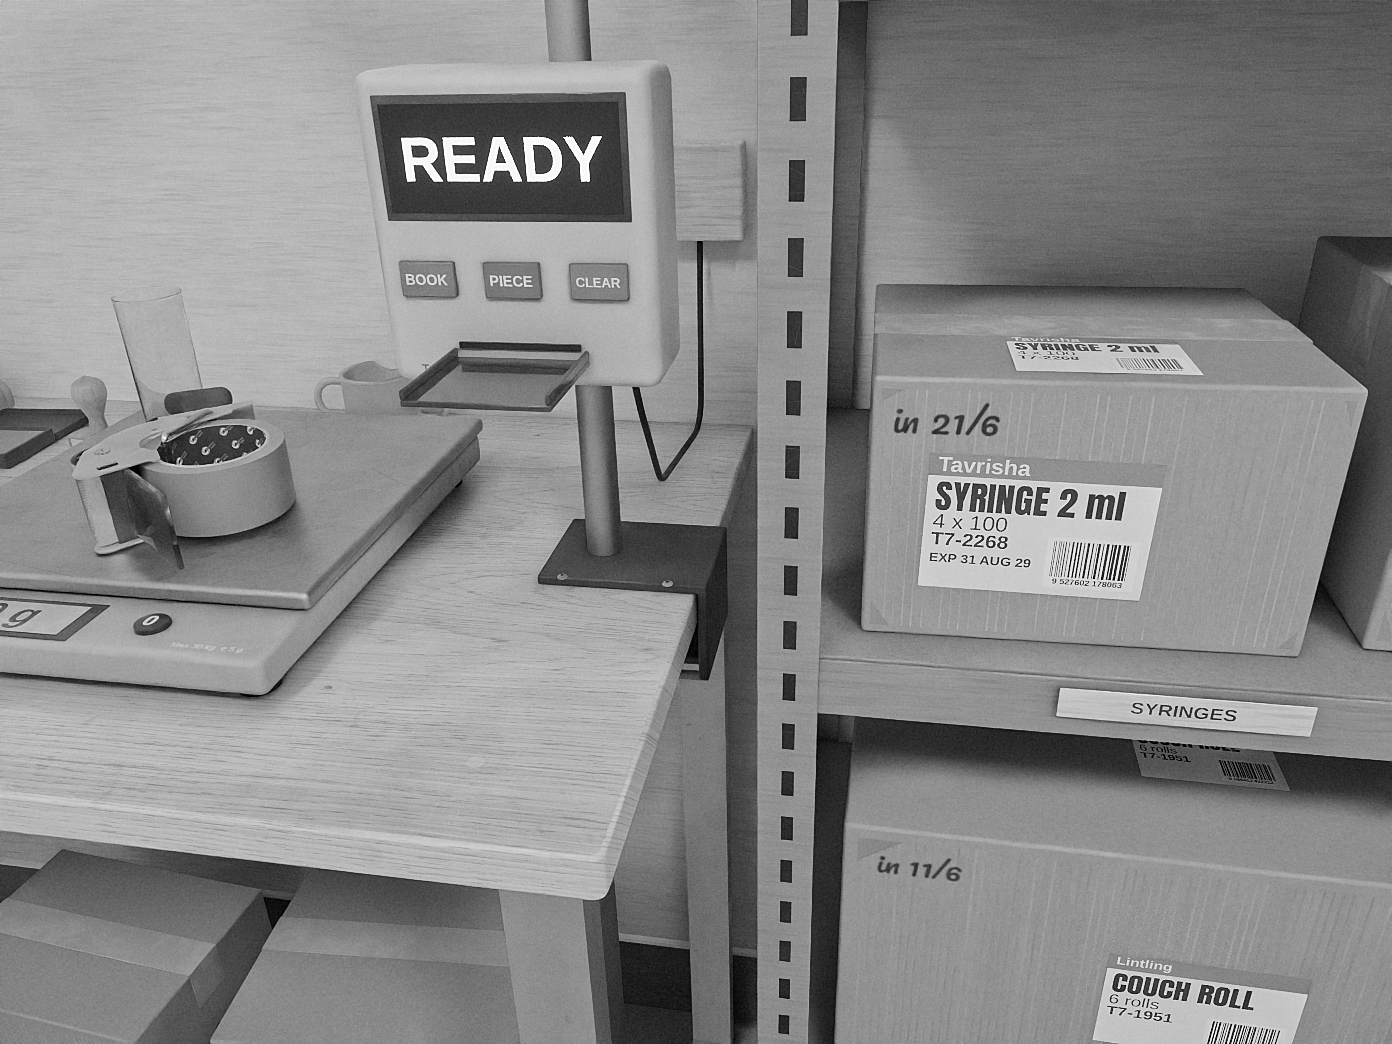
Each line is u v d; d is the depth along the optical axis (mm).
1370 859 699
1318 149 898
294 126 1043
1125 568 630
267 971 1165
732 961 1380
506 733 639
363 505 806
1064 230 961
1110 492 611
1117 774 781
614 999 1329
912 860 744
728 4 928
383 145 634
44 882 1375
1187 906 716
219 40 1019
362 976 1155
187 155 1075
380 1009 1117
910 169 961
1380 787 761
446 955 1177
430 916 1229
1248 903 705
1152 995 755
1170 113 905
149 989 1220
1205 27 874
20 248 1155
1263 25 866
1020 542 633
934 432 612
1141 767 786
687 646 762
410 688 684
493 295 660
